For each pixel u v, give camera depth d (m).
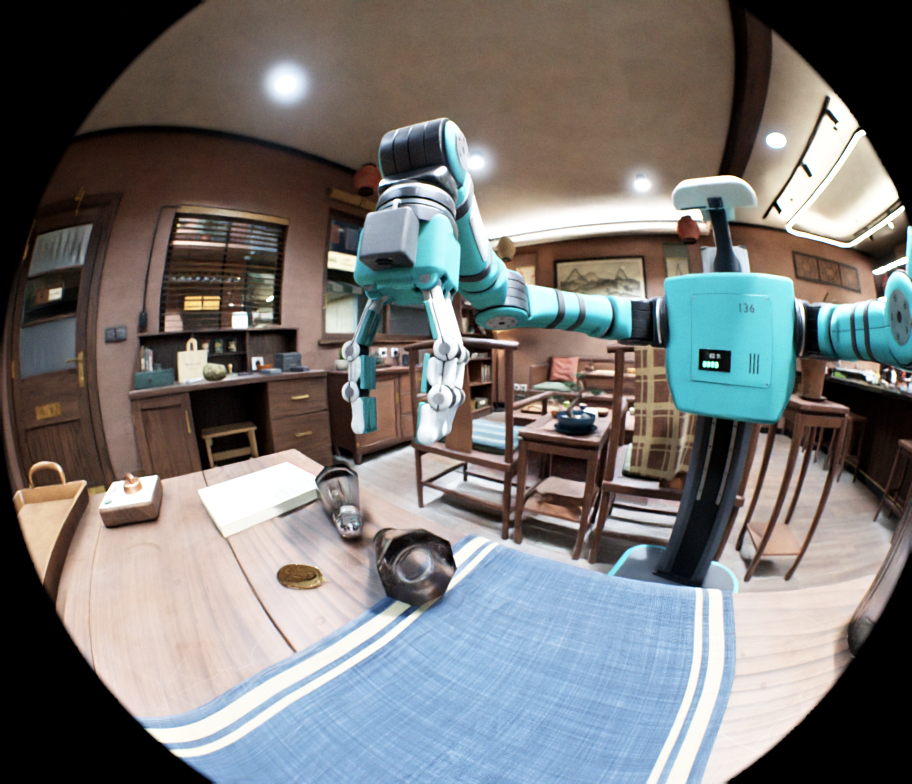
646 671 0.084
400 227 0.153
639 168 1.929
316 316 2.176
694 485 0.578
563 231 3.675
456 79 1.143
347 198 2.134
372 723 0.065
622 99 1.112
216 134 0.977
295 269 1.946
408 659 0.112
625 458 1.150
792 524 0.800
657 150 1.573
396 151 0.175
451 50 0.870
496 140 1.864
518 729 0.066
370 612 0.146
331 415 2.335
